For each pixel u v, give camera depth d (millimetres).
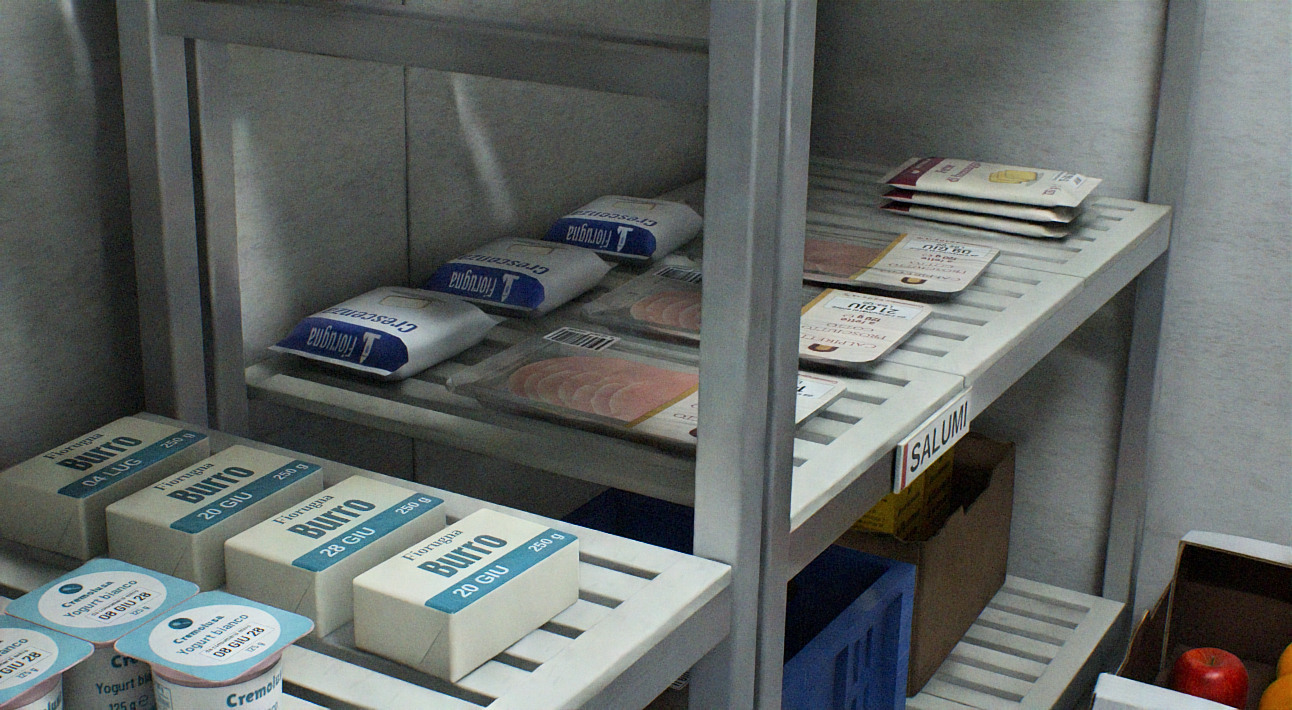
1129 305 1920
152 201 1170
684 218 1607
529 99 1639
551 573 938
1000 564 1952
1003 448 1942
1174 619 1888
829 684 1435
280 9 1082
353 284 1462
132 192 1177
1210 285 1871
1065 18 1871
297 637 791
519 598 917
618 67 975
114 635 789
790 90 966
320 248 1417
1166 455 1945
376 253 1481
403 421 1214
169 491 998
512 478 1733
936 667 1793
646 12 1795
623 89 977
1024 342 1440
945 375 1319
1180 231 1871
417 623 884
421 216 1527
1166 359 1916
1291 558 1832
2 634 788
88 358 1223
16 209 1146
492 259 1447
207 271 1218
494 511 982
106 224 1215
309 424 1445
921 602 1711
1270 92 1789
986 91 1935
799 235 1009
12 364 1166
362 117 1434
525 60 1003
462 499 1094
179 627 797
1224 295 1867
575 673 896
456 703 867
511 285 1410
